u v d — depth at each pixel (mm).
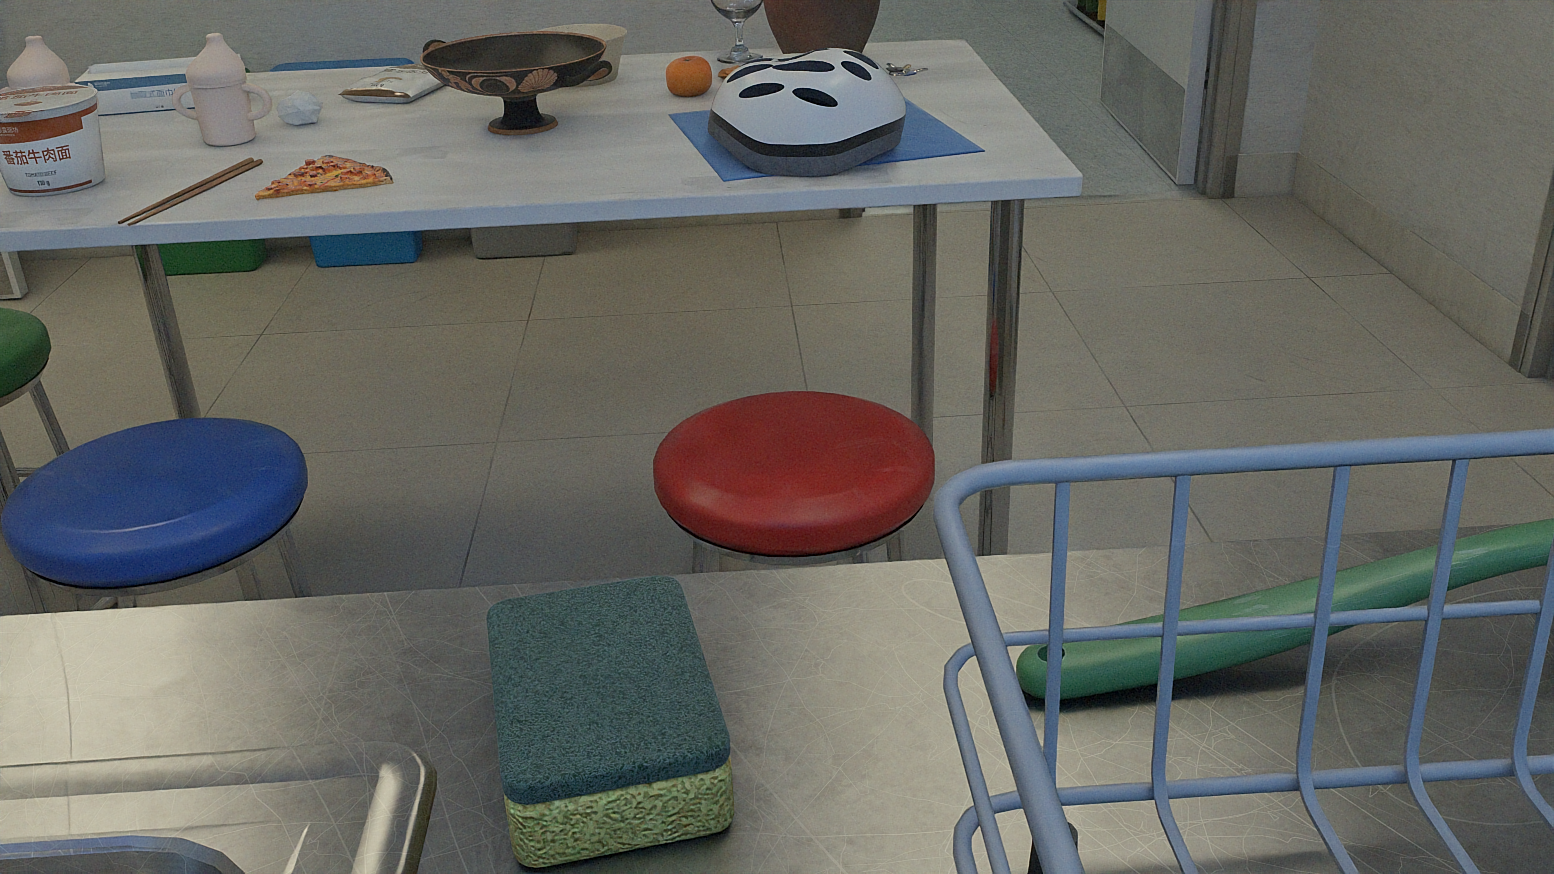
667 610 451
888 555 1588
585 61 1729
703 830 400
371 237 3467
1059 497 342
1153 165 4029
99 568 1471
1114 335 2958
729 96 1608
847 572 525
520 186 1590
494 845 404
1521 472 2382
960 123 1764
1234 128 3650
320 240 3464
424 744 445
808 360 2899
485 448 2597
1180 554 350
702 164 1643
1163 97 3928
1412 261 3115
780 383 2804
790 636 490
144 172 1696
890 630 491
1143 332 2966
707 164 1642
